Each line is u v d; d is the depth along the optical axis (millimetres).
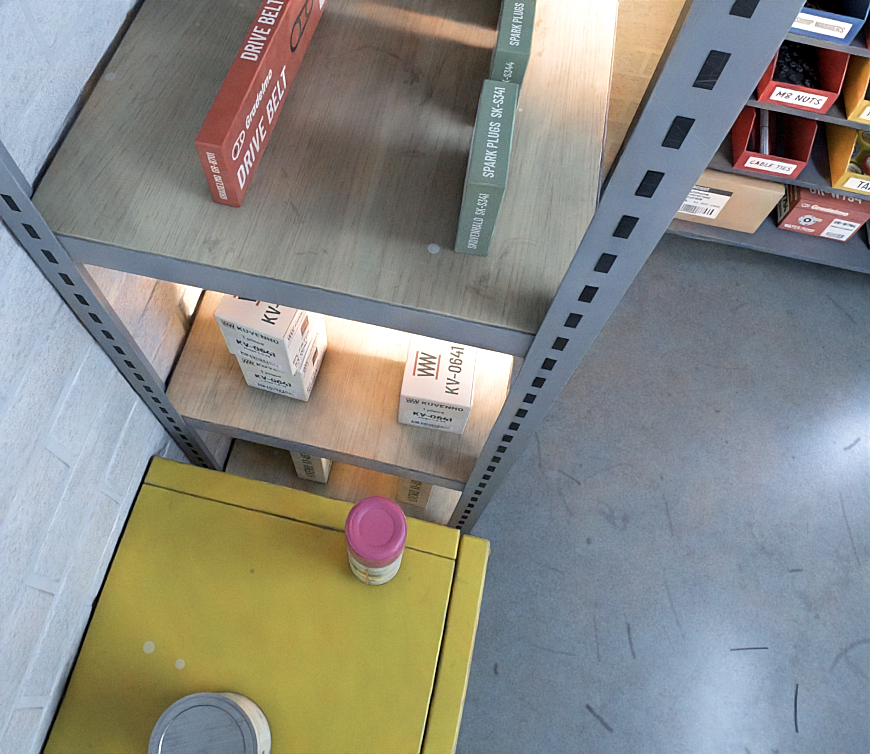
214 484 959
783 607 1720
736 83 292
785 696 1623
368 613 884
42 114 588
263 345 810
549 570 1769
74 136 612
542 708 1617
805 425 1952
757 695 1624
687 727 1593
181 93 638
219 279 566
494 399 960
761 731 1588
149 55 660
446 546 923
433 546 923
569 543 1800
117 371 832
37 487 701
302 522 937
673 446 1924
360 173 596
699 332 2091
